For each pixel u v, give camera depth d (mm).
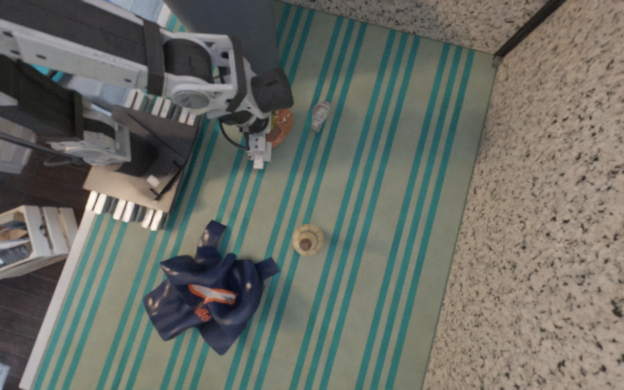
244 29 416
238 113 376
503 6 501
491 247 456
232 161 602
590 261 288
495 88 596
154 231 588
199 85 280
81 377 559
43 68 1055
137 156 499
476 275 474
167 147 550
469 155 591
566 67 403
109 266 582
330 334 557
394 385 544
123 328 568
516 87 517
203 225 587
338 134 603
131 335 566
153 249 584
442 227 576
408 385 543
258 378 551
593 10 382
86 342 566
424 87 610
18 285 1491
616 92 313
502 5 499
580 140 343
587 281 285
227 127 610
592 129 330
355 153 597
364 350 552
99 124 402
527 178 417
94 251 587
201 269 533
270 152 516
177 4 356
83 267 583
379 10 588
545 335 315
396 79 614
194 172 601
